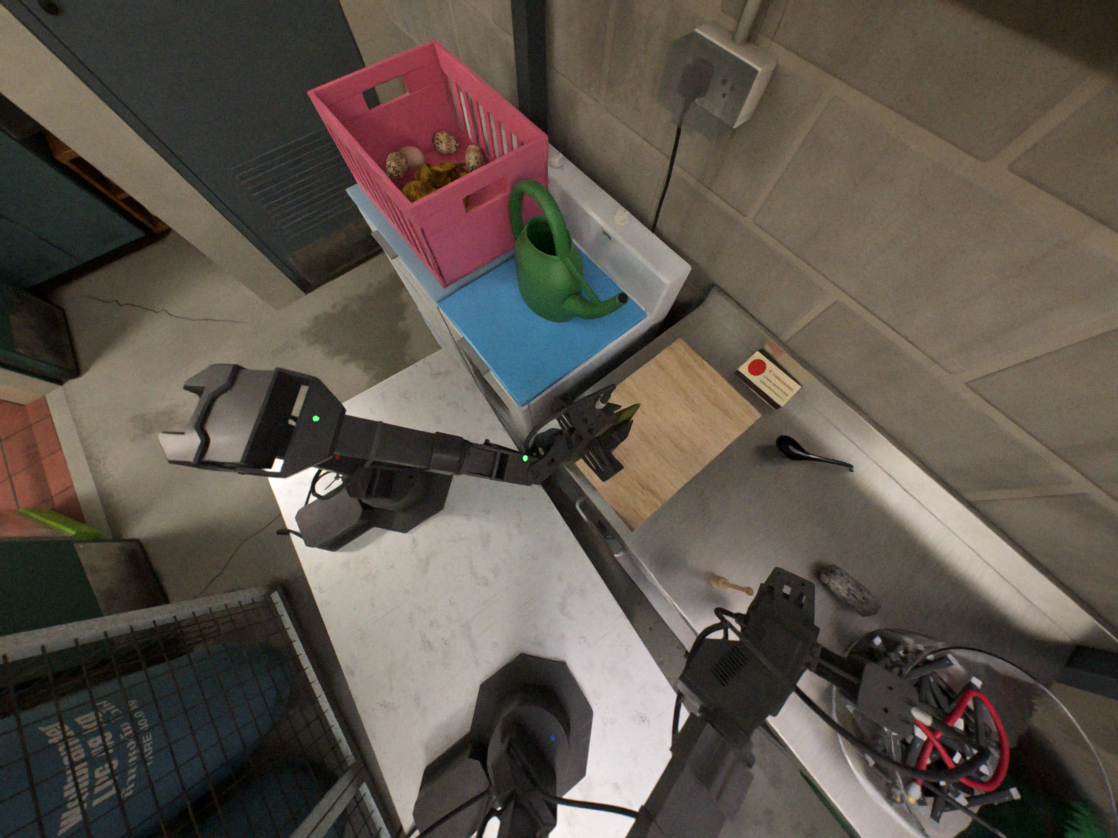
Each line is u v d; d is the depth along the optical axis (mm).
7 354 1383
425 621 639
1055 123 322
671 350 747
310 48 1133
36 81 881
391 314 1718
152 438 1497
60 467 1452
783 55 444
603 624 638
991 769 481
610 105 692
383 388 798
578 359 700
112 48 913
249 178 1280
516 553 679
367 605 647
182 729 837
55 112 931
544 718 525
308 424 330
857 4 373
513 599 652
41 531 1226
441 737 581
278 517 1388
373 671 612
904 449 614
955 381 505
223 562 1331
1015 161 352
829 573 575
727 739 262
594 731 585
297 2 1047
